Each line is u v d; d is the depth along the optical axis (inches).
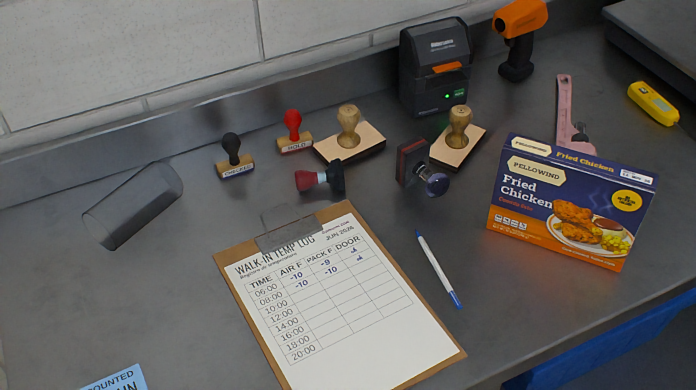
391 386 32.59
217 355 34.14
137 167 43.94
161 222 40.53
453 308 35.93
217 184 42.73
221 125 44.76
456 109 42.45
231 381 33.11
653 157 43.91
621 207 34.26
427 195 41.80
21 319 35.80
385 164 43.80
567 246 37.79
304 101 46.63
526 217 37.69
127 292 36.95
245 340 34.73
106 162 42.57
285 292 36.56
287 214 40.85
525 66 49.55
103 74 39.60
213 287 37.11
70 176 42.05
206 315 35.84
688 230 39.50
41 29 36.22
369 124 45.70
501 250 38.65
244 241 39.24
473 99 48.42
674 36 48.71
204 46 41.41
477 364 33.58
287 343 34.34
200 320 35.62
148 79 41.16
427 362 33.47
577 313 35.59
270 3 41.50
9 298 36.77
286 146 44.24
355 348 34.08
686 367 61.46
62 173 41.64
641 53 50.08
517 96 48.59
